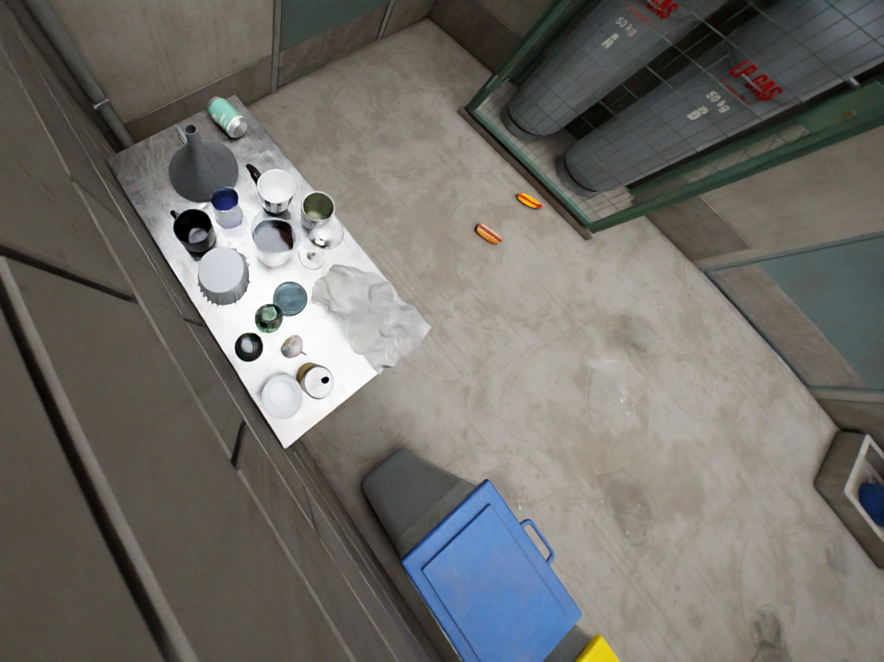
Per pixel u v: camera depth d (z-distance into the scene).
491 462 1.347
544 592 0.753
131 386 0.195
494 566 0.770
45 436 0.109
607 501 1.308
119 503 0.122
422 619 1.158
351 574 0.482
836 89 1.000
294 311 0.705
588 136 1.609
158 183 0.828
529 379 1.467
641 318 1.588
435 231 1.698
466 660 0.710
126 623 0.091
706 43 1.242
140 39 1.218
